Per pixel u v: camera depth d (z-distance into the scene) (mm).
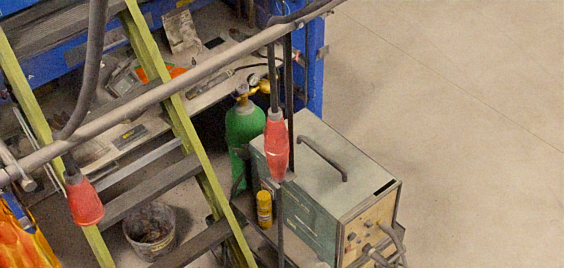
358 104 4150
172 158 3882
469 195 3644
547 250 3392
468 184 3696
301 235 2721
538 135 3934
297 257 2714
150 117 2855
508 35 4573
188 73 1510
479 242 3435
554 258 3359
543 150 3853
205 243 2384
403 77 4309
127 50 3105
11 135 2689
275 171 2043
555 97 4148
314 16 1670
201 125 4059
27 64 2700
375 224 2593
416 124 4020
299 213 2616
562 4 4797
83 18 1875
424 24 4679
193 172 2253
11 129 2827
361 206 2418
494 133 3953
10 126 2840
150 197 2178
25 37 1827
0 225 2510
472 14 4744
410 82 4275
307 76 3167
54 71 2809
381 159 3837
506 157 3824
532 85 4227
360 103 4155
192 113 2866
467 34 4592
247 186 2951
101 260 2158
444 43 4532
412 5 4834
